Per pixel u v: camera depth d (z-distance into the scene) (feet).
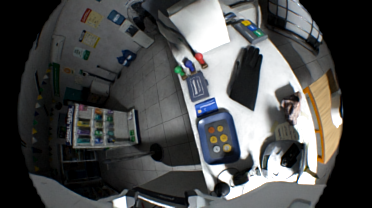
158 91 5.983
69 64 5.962
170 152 4.951
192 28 0.880
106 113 5.372
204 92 1.161
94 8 2.973
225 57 1.096
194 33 0.950
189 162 4.321
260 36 0.763
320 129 0.494
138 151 6.392
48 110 6.738
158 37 7.134
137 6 1.853
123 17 4.948
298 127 0.565
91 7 2.730
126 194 0.210
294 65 2.157
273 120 0.747
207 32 0.944
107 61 8.439
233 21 1.018
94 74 9.175
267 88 0.805
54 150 7.269
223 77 1.093
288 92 0.661
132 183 6.577
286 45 2.271
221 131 1.025
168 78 5.683
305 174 0.386
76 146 3.177
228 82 1.056
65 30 2.753
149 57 7.217
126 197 0.199
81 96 10.085
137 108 6.987
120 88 9.390
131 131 6.139
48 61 3.424
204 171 1.069
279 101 0.722
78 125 3.436
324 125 0.408
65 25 2.353
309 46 1.226
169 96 5.449
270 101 0.780
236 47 1.020
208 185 1.009
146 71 7.070
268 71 0.798
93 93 9.500
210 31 0.930
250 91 0.848
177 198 1.792
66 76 6.915
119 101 9.035
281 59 0.694
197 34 0.967
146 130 6.137
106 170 10.167
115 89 10.265
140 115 6.671
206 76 1.215
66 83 7.743
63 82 7.281
